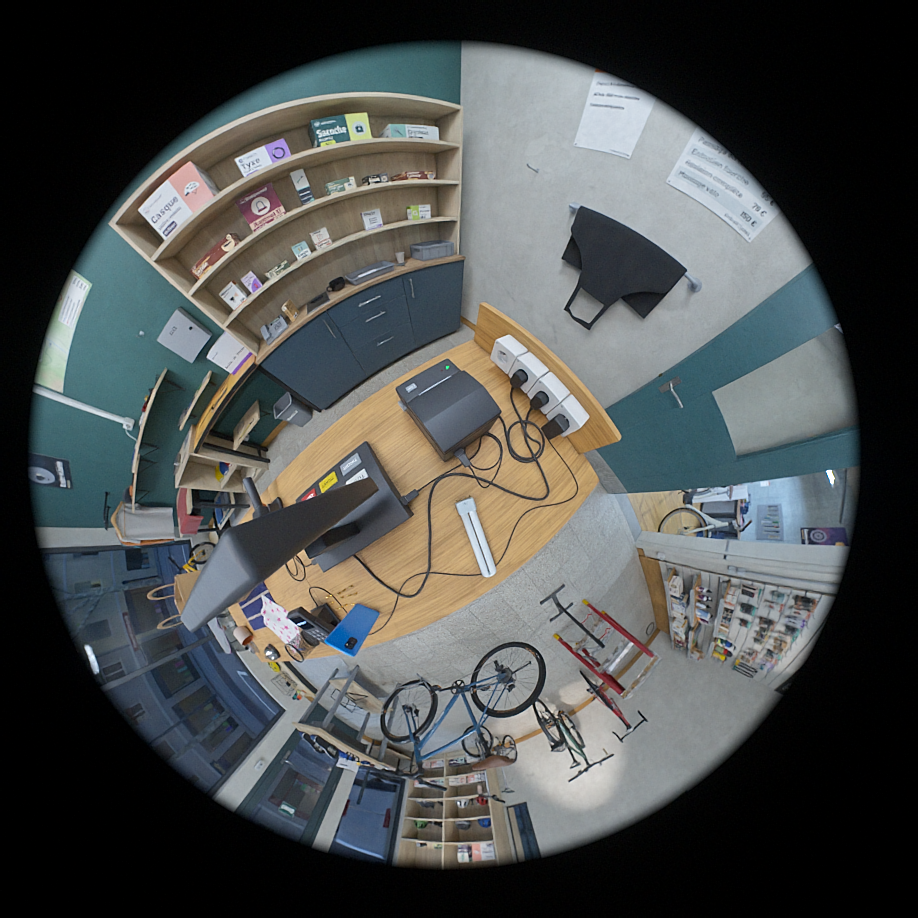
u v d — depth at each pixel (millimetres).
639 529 1105
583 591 1015
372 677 794
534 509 374
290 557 57
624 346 556
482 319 390
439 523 373
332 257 533
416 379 336
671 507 1107
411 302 1016
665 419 444
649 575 863
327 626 251
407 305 1024
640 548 1003
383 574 343
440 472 400
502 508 377
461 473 390
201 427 514
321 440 425
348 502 146
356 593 325
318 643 262
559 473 392
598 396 946
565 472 392
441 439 295
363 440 421
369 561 351
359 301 781
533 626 967
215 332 330
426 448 413
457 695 538
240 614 244
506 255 694
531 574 1106
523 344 344
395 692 664
